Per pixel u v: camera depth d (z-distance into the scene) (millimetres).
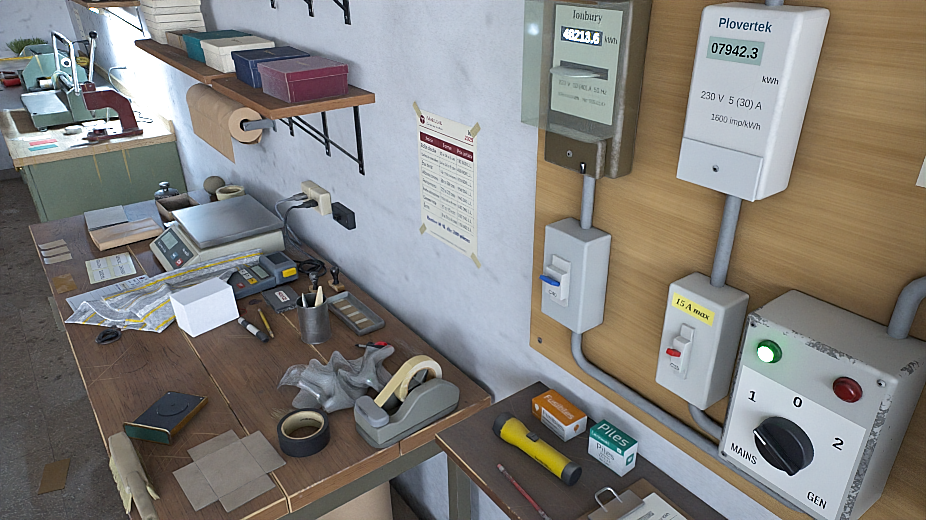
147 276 1902
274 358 1528
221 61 1683
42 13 4963
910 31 592
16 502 2259
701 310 797
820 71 662
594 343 1068
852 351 639
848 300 705
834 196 685
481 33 1104
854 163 660
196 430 1312
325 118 1724
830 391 653
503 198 1187
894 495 729
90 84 3093
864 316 697
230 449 1259
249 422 1330
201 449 1261
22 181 5169
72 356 3023
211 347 1573
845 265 697
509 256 1224
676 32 780
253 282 1792
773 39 634
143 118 3535
